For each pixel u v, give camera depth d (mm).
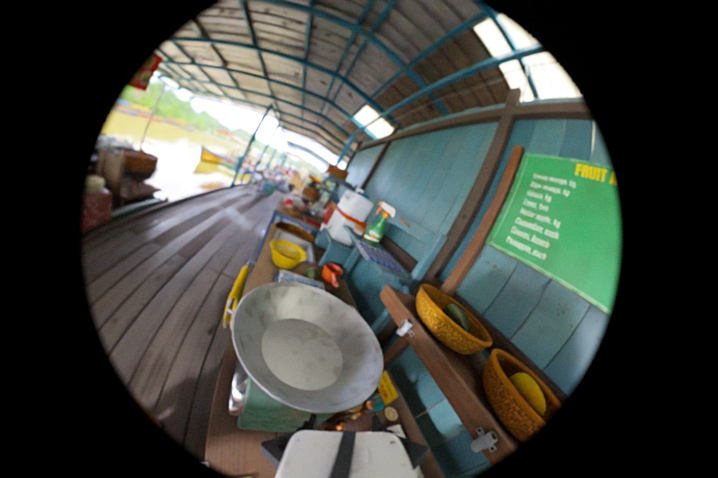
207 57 1610
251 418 172
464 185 761
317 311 342
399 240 1073
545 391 131
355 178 2389
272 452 73
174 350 625
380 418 351
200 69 1997
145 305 686
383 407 393
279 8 779
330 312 347
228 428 175
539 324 300
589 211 180
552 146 365
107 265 577
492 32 453
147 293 758
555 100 321
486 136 693
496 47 543
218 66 1910
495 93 928
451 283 484
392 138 1688
